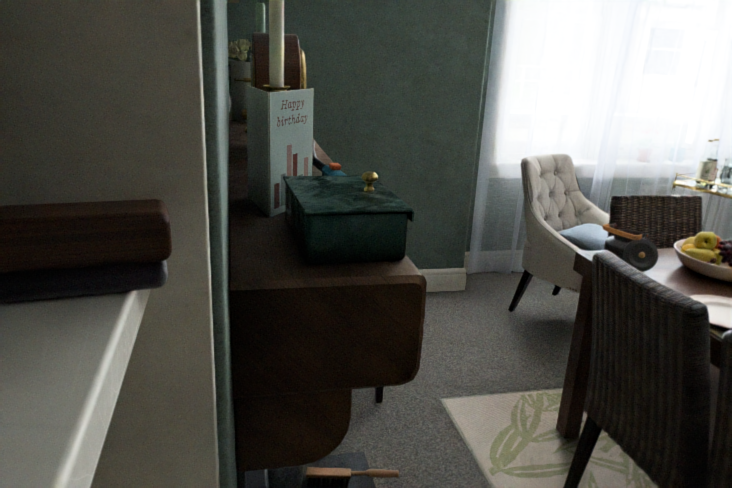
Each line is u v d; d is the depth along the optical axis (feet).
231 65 4.991
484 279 12.826
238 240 2.108
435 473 6.932
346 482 6.600
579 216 11.381
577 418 7.564
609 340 5.654
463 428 7.754
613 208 7.836
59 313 0.753
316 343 1.858
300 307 1.805
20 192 0.905
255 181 2.542
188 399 1.082
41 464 0.492
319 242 1.883
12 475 0.478
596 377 6.034
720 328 5.208
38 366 0.633
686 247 6.610
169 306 1.016
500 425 7.854
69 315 0.749
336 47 10.140
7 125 0.871
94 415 0.580
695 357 4.561
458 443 7.477
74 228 0.758
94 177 0.921
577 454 6.368
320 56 10.131
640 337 5.103
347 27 10.073
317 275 1.831
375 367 1.934
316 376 1.897
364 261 1.951
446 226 11.705
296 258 1.964
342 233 1.894
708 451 5.045
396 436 7.550
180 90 0.907
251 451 2.071
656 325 4.853
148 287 0.824
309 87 10.259
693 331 4.484
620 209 7.785
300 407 2.056
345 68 10.287
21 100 0.865
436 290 12.062
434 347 9.826
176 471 1.126
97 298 0.800
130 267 0.807
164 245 0.806
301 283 1.791
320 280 1.807
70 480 0.493
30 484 0.470
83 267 0.784
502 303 11.661
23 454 0.502
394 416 7.953
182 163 0.943
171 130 0.923
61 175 0.910
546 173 10.935
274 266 1.885
